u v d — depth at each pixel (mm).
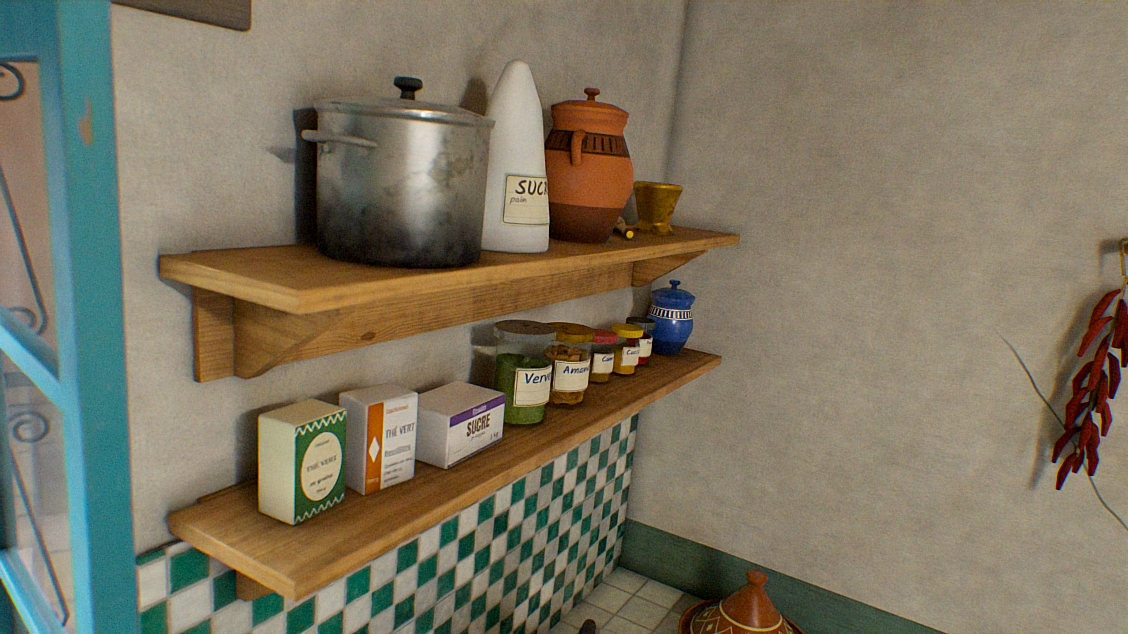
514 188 946
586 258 1025
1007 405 1429
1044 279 1367
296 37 803
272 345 765
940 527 1524
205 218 755
